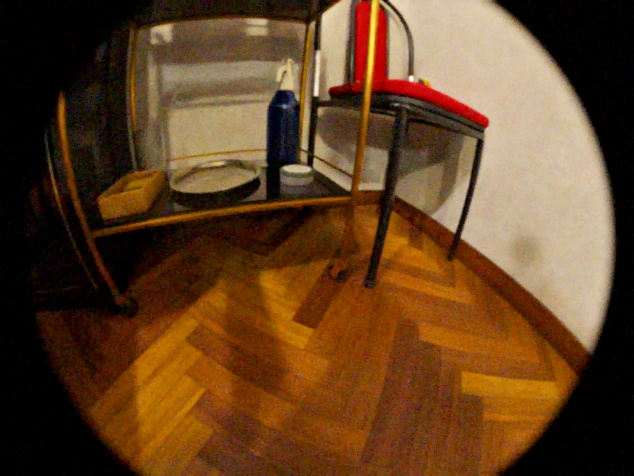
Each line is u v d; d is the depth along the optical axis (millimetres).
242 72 553
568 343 289
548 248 383
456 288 566
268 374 342
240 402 288
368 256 677
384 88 354
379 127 846
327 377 348
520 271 474
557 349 320
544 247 395
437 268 645
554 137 304
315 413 287
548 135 319
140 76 412
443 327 447
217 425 244
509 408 244
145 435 186
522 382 285
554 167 330
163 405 245
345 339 422
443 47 517
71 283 281
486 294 543
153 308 418
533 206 415
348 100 470
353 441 246
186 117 561
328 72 651
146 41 351
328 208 951
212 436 226
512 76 349
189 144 613
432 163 747
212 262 590
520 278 474
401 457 215
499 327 432
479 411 259
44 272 230
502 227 524
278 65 581
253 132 683
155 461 155
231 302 477
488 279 576
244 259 616
